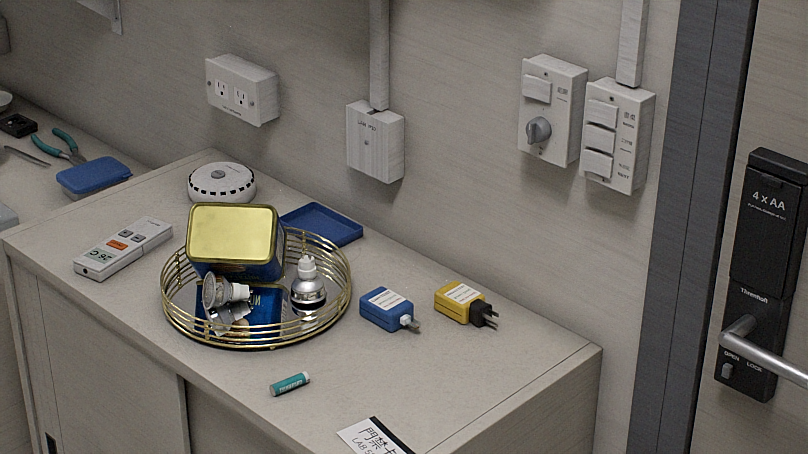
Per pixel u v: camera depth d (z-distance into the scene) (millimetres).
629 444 1702
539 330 1715
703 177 1462
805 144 1367
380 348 1678
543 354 1669
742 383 1513
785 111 1369
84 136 2435
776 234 1400
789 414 1511
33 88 2535
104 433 1910
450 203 1792
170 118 2222
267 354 1665
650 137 1501
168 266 1782
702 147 1448
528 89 1552
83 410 1934
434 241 1846
